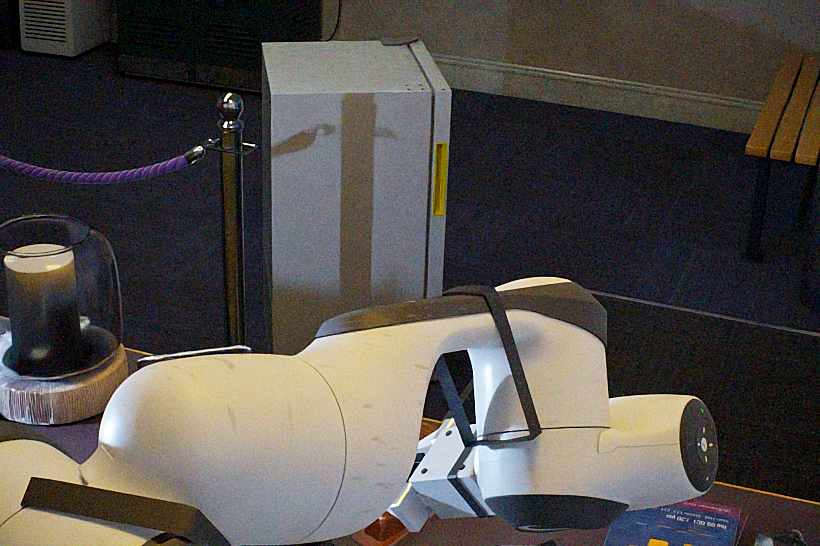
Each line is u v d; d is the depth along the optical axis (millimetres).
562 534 1607
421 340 823
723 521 1586
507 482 917
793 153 4296
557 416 915
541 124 5774
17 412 1780
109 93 6033
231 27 5885
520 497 912
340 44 3718
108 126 5617
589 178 5201
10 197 4877
